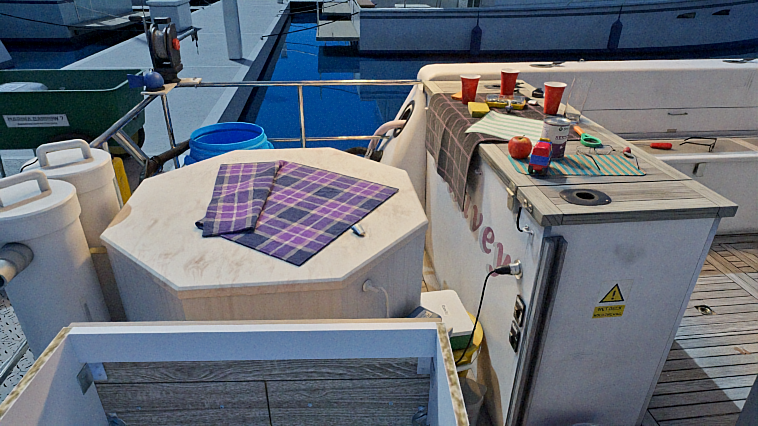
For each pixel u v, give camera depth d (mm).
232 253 1009
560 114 1837
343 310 983
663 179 1293
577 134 1612
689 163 2437
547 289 1206
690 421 1577
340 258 998
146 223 1117
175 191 1273
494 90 2169
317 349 766
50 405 690
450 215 1969
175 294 912
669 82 2538
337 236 1073
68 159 1158
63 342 720
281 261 985
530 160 1286
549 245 1115
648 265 1222
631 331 1326
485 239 1547
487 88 2198
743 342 1913
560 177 1294
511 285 1346
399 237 1079
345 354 773
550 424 1470
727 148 2531
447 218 2019
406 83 2416
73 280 1027
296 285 929
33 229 929
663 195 1202
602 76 2476
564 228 1136
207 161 1464
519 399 1350
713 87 2582
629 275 1230
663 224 1167
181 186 1301
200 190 1280
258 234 1072
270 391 829
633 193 1209
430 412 828
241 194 1223
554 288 1177
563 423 1476
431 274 2297
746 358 1835
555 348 1320
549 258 1131
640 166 1373
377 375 821
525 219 1232
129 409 837
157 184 1310
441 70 2352
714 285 2253
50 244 967
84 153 1161
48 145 1113
